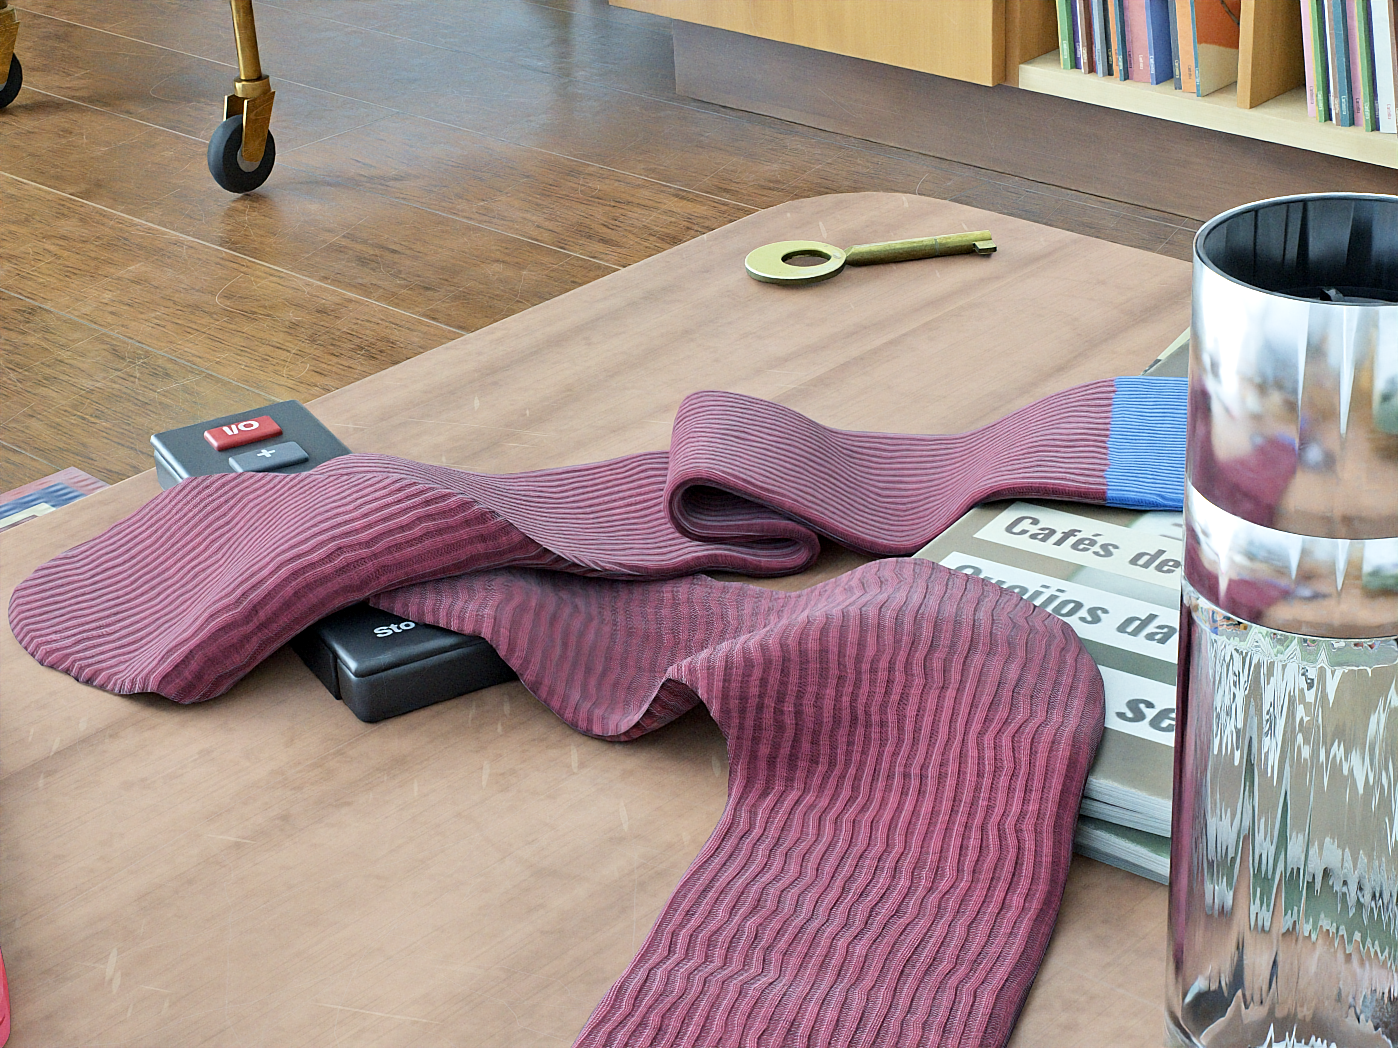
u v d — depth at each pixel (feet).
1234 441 1.324
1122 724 1.857
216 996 1.725
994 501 2.187
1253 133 6.348
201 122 7.984
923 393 2.543
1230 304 1.296
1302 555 1.324
